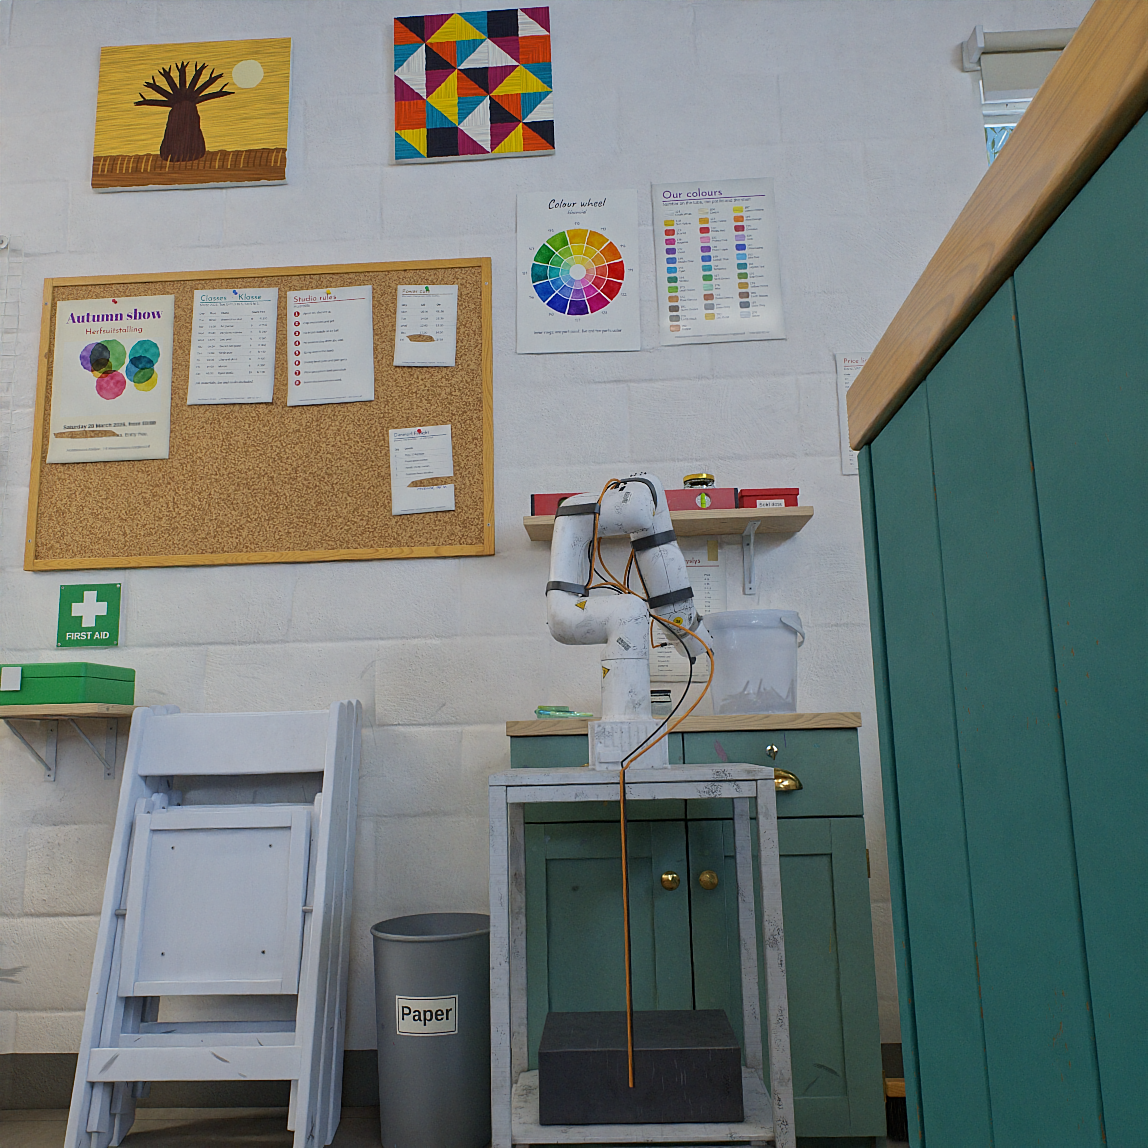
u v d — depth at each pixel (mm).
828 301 2360
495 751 2217
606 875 1782
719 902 1757
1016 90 2380
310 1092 1801
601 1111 1406
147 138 2495
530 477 2323
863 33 2477
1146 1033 257
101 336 2420
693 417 2327
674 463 2312
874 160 2413
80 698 2004
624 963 1755
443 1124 1839
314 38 2547
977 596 369
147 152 2488
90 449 2371
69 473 2365
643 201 2426
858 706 2196
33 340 2446
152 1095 2132
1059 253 292
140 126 2502
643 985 1747
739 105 2457
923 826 447
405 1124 1845
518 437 2342
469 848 2186
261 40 2526
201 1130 1998
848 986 1723
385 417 2349
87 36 2584
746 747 1800
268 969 1910
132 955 1915
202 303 2422
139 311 2427
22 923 2209
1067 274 287
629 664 1574
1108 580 269
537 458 2330
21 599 2333
